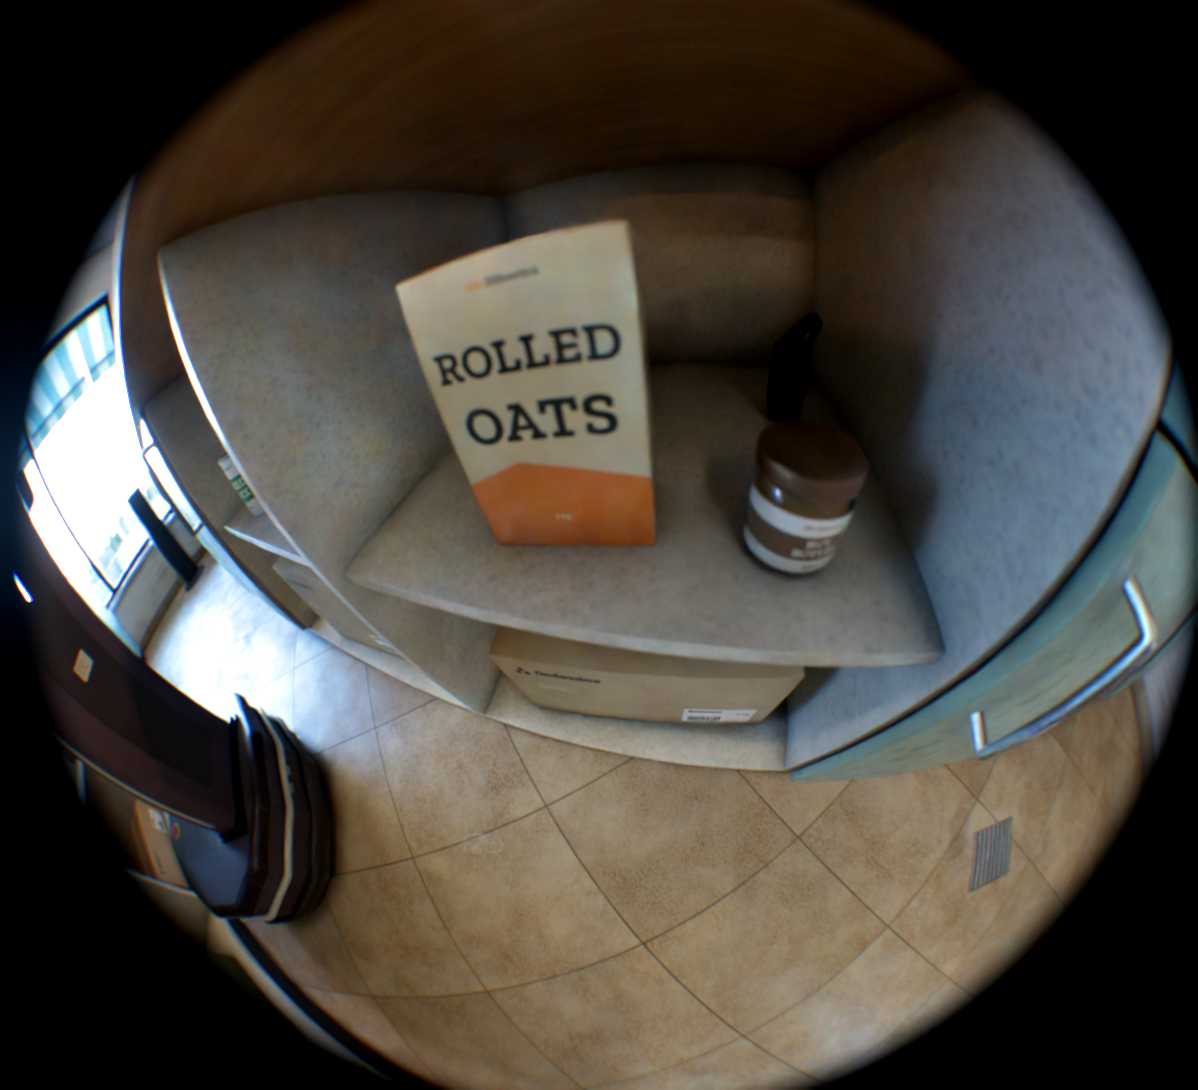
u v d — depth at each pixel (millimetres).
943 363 150
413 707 649
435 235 302
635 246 154
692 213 374
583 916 322
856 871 282
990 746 97
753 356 525
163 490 286
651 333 545
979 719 121
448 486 359
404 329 311
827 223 282
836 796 409
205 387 113
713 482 302
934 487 181
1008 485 101
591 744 486
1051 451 64
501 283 136
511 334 156
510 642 402
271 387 176
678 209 374
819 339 422
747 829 411
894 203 131
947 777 334
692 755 452
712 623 202
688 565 238
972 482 135
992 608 109
